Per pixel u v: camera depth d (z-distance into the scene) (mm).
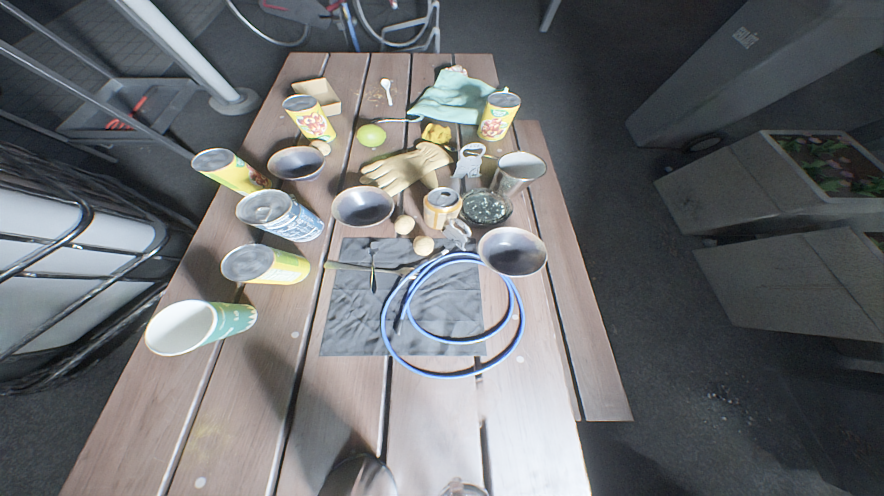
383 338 345
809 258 804
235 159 391
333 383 324
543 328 358
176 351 269
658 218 1255
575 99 1727
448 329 356
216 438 296
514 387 323
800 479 785
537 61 1962
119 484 277
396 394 319
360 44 2075
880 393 700
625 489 771
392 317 363
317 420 305
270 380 325
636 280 1097
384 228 437
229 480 279
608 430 842
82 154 1447
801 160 931
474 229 437
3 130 1543
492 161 516
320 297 378
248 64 1919
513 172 438
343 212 413
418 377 328
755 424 852
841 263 742
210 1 2463
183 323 309
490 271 400
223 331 296
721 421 855
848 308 729
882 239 769
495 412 310
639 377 918
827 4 743
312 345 346
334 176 494
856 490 722
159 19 1150
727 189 1025
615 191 1337
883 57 2018
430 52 2019
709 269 1087
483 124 511
